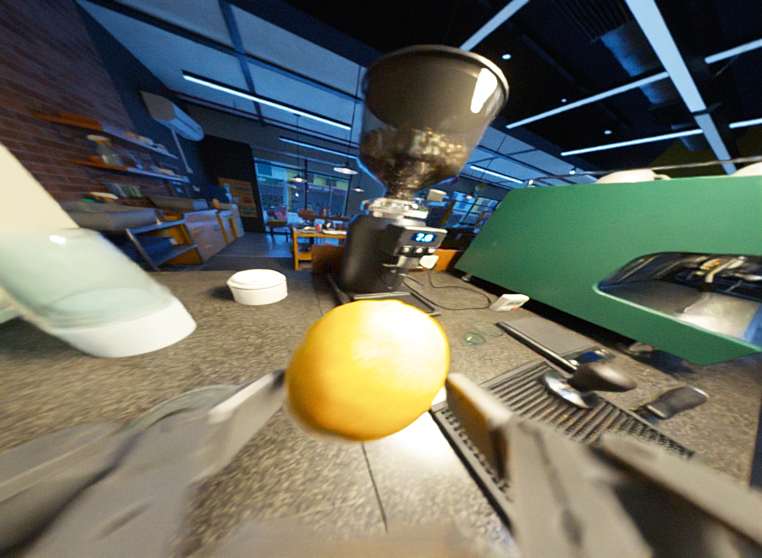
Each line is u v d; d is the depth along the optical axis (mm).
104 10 1353
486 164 3656
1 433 147
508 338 362
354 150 3796
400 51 177
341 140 3093
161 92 2173
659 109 1245
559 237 421
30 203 270
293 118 2718
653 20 572
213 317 314
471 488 150
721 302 482
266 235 4204
